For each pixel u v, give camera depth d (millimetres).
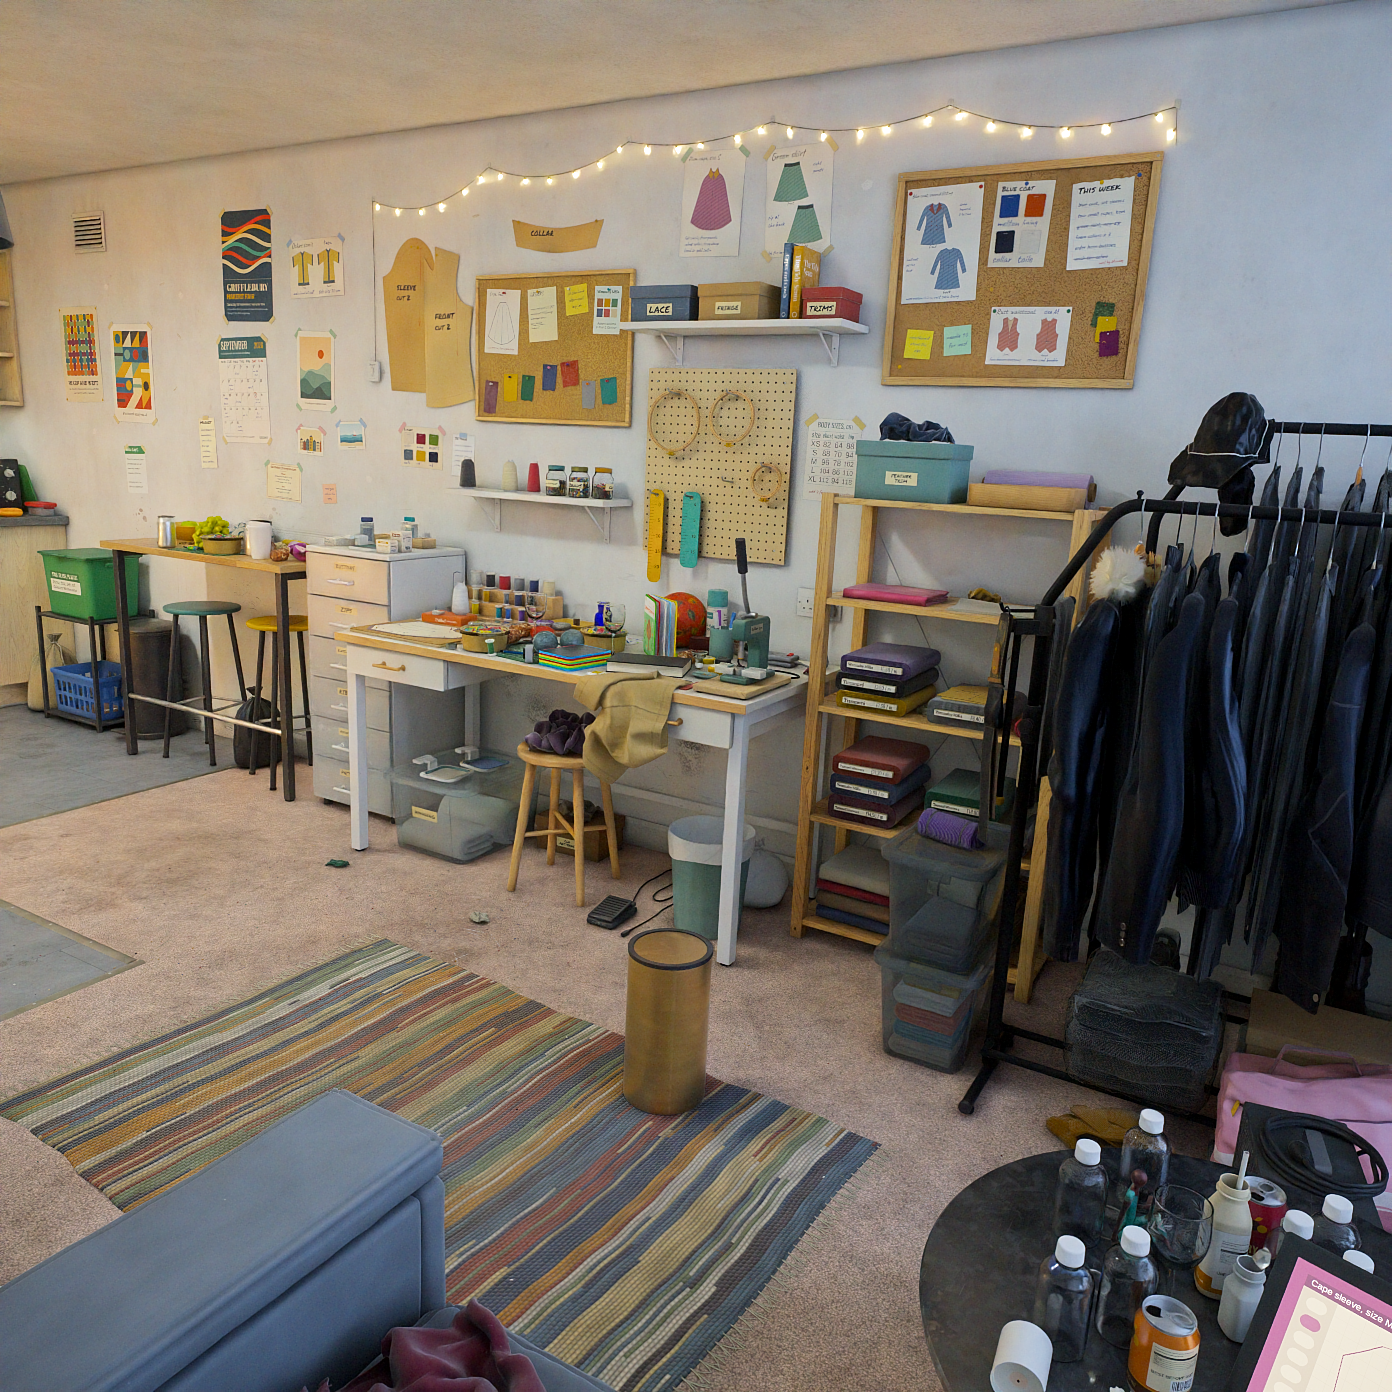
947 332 2999
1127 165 2707
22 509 5407
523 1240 1926
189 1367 996
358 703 3554
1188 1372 1150
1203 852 1904
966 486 2902
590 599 3784
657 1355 1697
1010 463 2984
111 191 4711
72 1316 976
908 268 3021
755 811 3591
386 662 3412
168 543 4244
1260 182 2580
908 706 2934
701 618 3441
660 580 3624
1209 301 2676
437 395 3971
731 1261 1900
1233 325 2658
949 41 2780
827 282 3159
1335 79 2473
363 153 3959
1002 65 2822
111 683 4952
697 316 3260
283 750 4084
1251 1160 1813
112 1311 984
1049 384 2882
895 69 2960
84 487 5182
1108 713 2039
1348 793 1811
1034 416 2931
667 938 2352
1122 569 2017
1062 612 2364
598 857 3672
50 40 3092
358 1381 1095
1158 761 1903
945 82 2900
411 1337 1107
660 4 2633
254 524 4000
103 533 5167
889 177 3017
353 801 3635
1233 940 2902
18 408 5348
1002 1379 1174
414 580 3813
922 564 3159
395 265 3971
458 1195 2032
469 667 3391
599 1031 2619
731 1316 1780
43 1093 2278
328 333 4199
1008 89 2825
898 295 3051
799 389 3259
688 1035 2273
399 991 2761
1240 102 2573
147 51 3145
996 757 2317
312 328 4240
